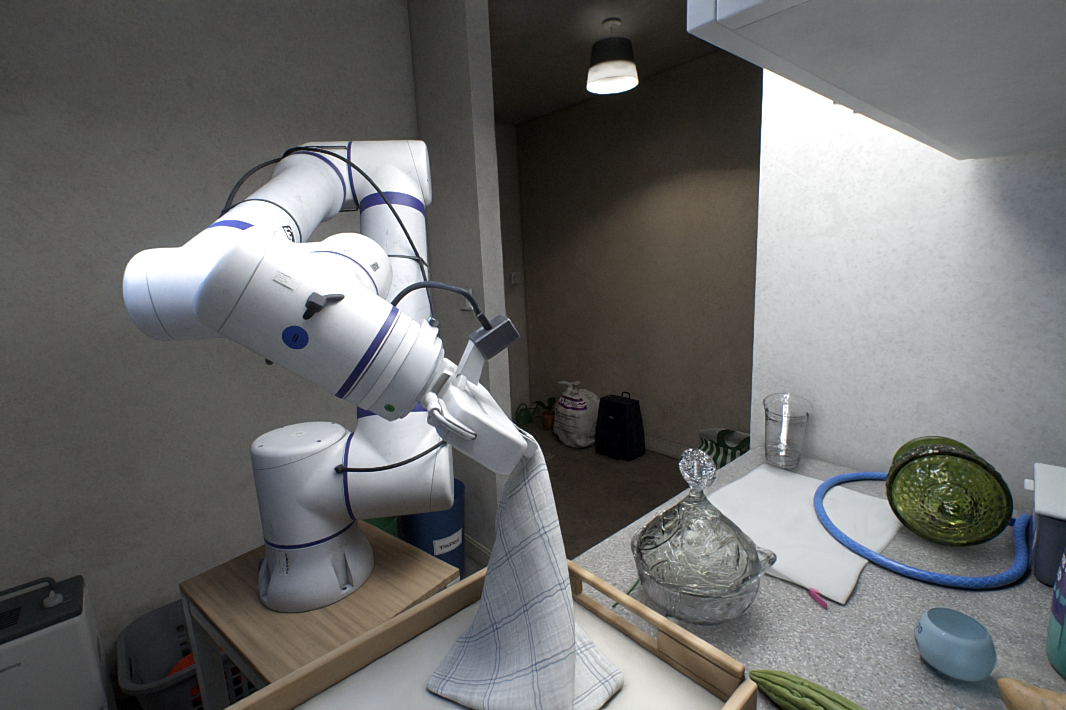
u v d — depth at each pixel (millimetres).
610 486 2906
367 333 421
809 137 978
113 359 1499
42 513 1432
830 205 970
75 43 1372
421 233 991
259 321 394
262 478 819
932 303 874
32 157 1341
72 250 1413
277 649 756
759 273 1094
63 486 1456
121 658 1418
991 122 524
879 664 533
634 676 498
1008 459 831
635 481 2955
